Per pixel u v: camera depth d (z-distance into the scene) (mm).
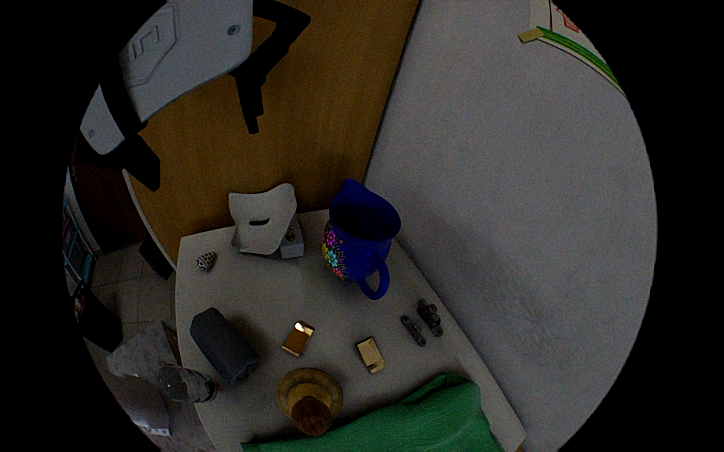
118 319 353
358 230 326
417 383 195
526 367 158
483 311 247
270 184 353
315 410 64
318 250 329
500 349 211
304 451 83
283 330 216
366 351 217
